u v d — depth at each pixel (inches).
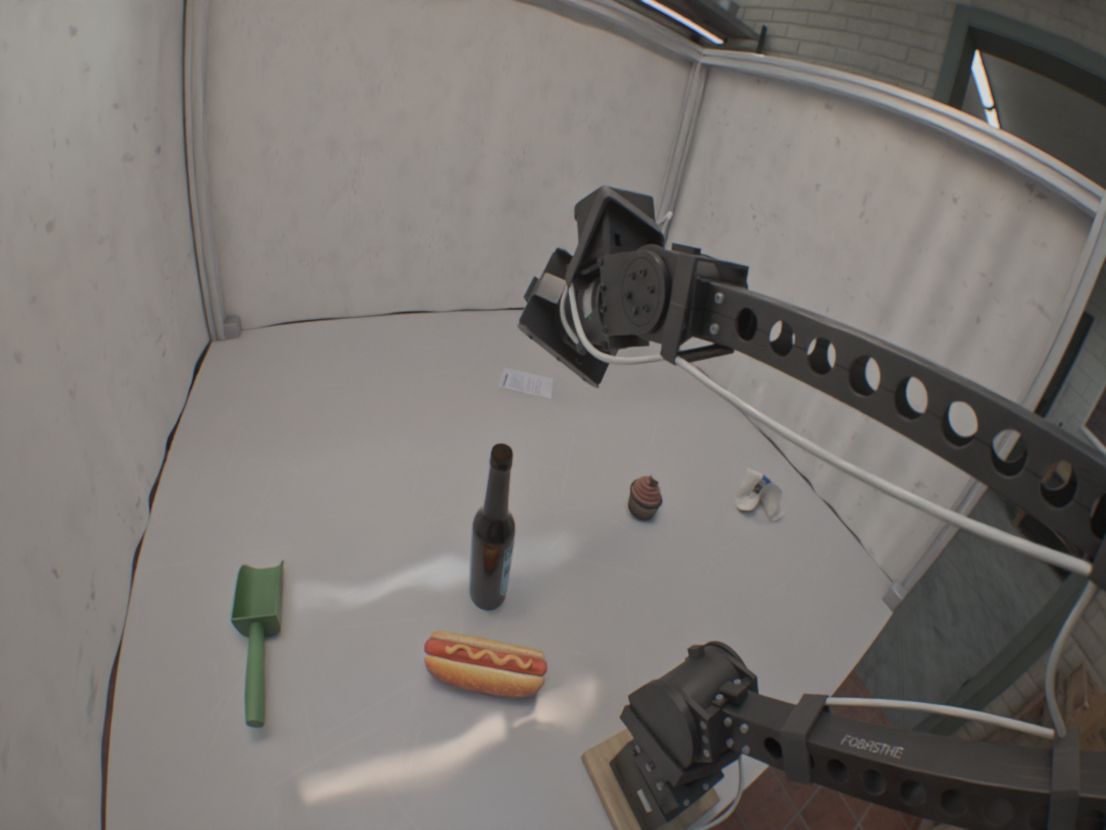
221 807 10.01
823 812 38.95
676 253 10.42
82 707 8.10
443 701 16.98
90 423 12.17
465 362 38.08
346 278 37.24
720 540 28.92
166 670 12.56
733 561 27.66
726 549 28.38
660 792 12.57
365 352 35.54
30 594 6.66
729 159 41.02
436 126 33.99
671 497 31.17
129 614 13.18
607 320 12.88
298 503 22.28
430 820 13.04
